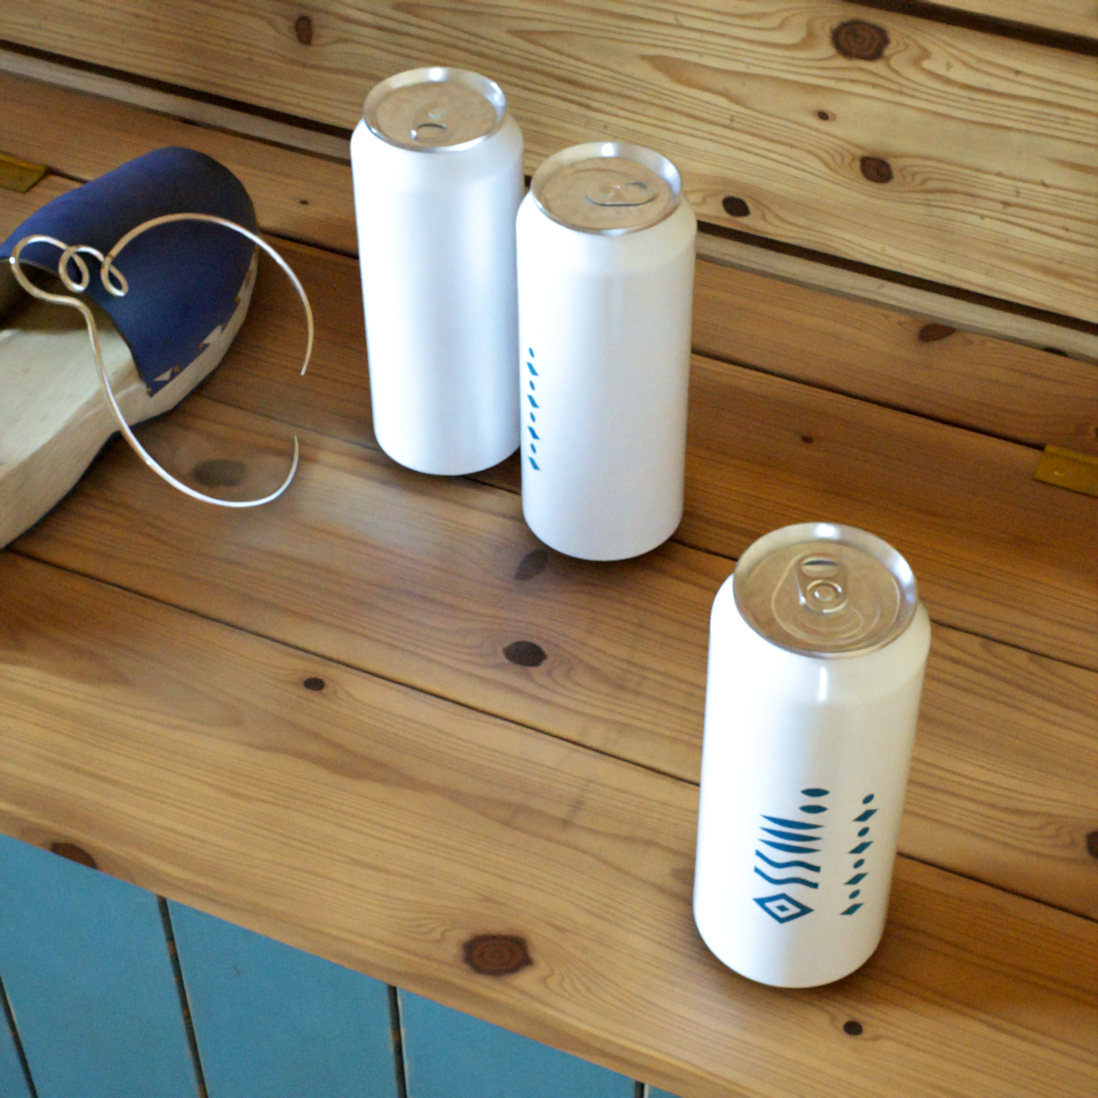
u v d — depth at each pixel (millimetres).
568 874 798
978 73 945
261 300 1034
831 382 989
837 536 685
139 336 934
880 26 953
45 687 864
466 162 835
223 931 866
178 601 897
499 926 782
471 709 854
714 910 748
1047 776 828
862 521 925
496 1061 843
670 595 896
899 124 978
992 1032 749
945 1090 734
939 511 929
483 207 847
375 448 962
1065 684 860
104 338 965
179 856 805
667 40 1001
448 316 877
